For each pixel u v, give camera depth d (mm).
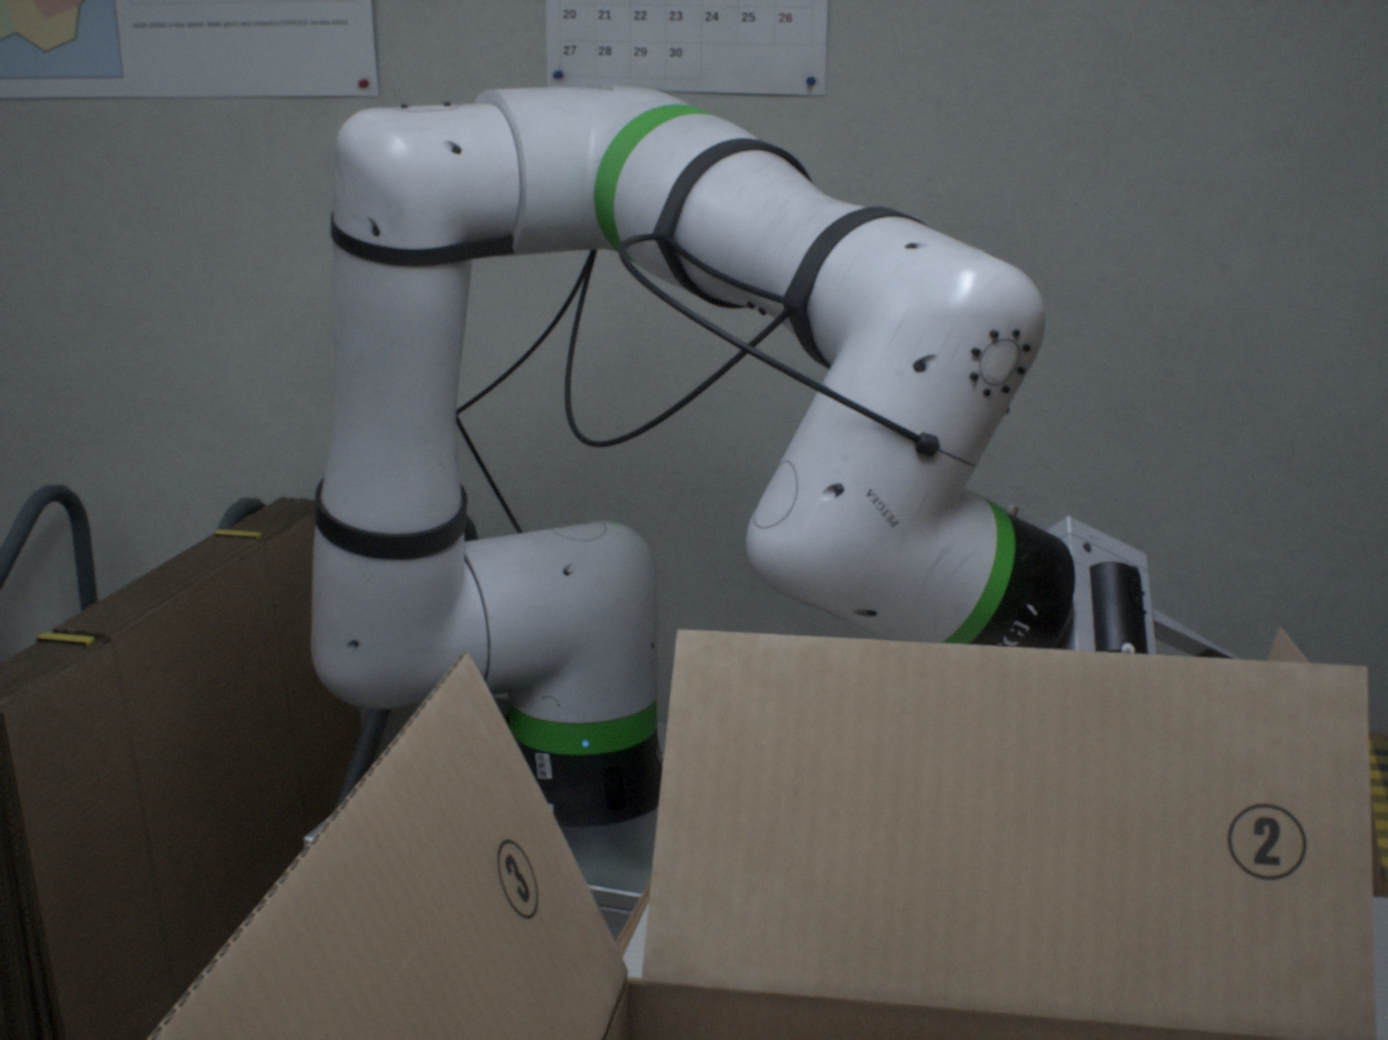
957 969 663
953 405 1024
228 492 2158
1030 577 1086
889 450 1027
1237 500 1868
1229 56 1750
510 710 1630
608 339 1987
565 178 1320
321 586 1466
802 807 691
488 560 1532
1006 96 1811
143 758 1690
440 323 1346
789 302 1105
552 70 1916
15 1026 1582
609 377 1999
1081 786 679
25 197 2114
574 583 1545
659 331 1970
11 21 2053
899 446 1026
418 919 543
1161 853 666
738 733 705
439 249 1309
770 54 1853
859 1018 666
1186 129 1778
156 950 1709
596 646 1559
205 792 1799
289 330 2079
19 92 2075
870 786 690
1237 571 1889
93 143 2073
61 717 1564
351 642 1473
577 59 1906
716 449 1992
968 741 690
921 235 1069
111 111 2056
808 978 670
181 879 1754
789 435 1967
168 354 2126
